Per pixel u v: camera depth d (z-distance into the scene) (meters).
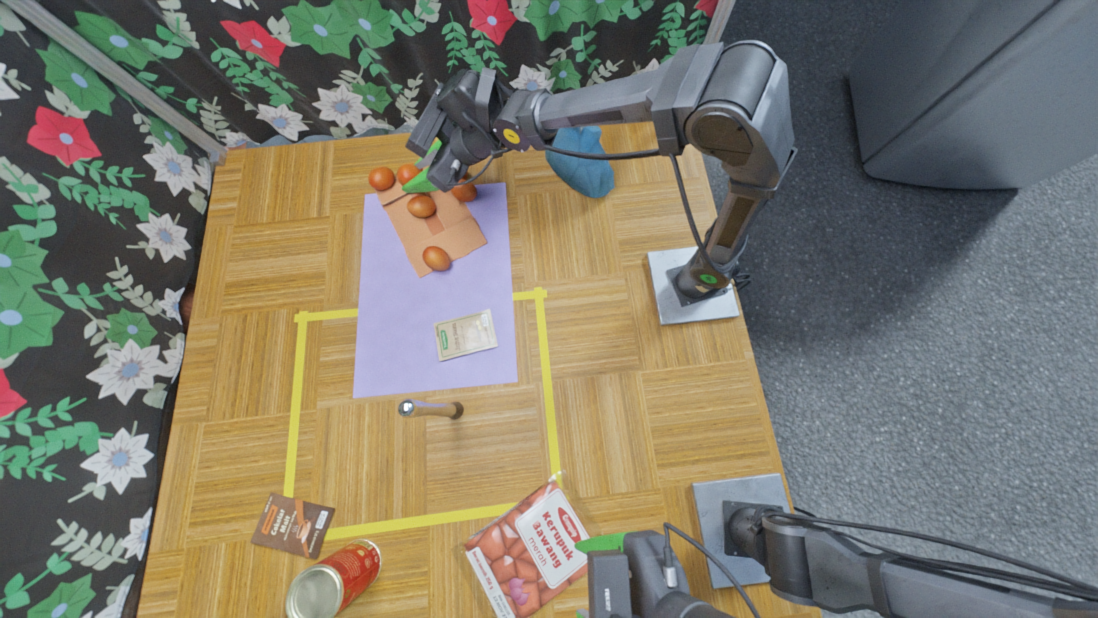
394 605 0.587
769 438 0.649
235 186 0.802
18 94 0.527
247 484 0.638
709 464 0.638
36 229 0.534
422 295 0.728
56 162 0.565
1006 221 1.698
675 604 0.306
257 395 0.679
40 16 0.538
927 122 1.442
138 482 0.614
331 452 0.650
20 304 0.503
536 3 0.615
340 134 0.822
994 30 1.225
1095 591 0.318
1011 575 0.356
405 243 0.758
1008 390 1.493
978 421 1.462
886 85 1.646
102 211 0.612
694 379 0.678
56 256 0.558
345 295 0.731
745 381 0.676
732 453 0.643
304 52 0.654
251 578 0.599
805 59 1.973
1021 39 1.148
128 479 0.602
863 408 1.479
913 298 1.603
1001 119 1.347
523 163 0.811
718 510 0.607
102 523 0.564
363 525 0.618
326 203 0.789
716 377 0.679
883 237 1.684
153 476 0.638
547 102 0.464
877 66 1.707
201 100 0.728
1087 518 1.366
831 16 2.054
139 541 0.608
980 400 1.483
